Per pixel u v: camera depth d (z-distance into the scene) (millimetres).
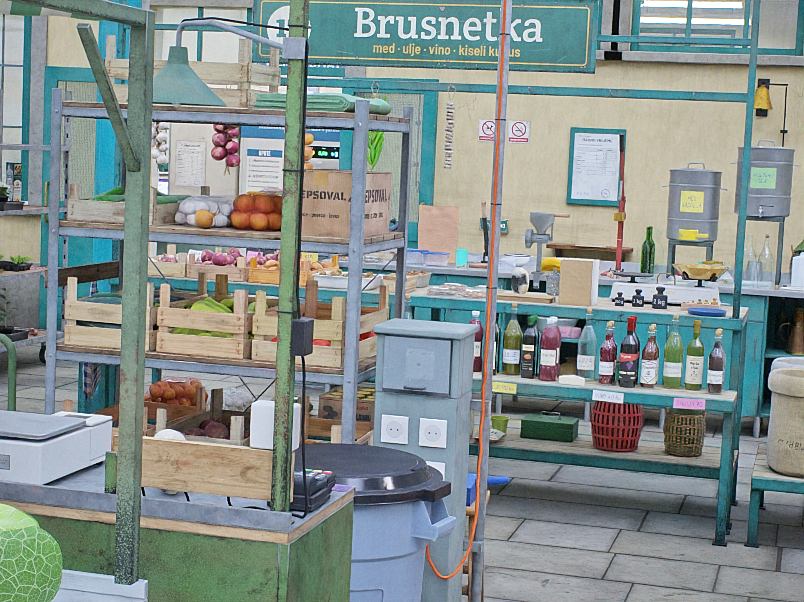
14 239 12280
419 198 11142
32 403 9017
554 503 7059
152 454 3047
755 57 6501
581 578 5830
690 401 6379
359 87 6977
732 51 10756
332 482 3249
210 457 3014
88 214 4870
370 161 6940
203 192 5275
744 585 5837
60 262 11974
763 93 10433
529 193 11141
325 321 4688
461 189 11273
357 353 4667
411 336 4668
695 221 9234
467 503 4980
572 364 9480
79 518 3056
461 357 4605
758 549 6390
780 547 6440
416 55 6881
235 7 11642
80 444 3326
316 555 3115
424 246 9735
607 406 6984
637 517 6859
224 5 11631
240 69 4807
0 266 10266
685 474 6771
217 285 5277
